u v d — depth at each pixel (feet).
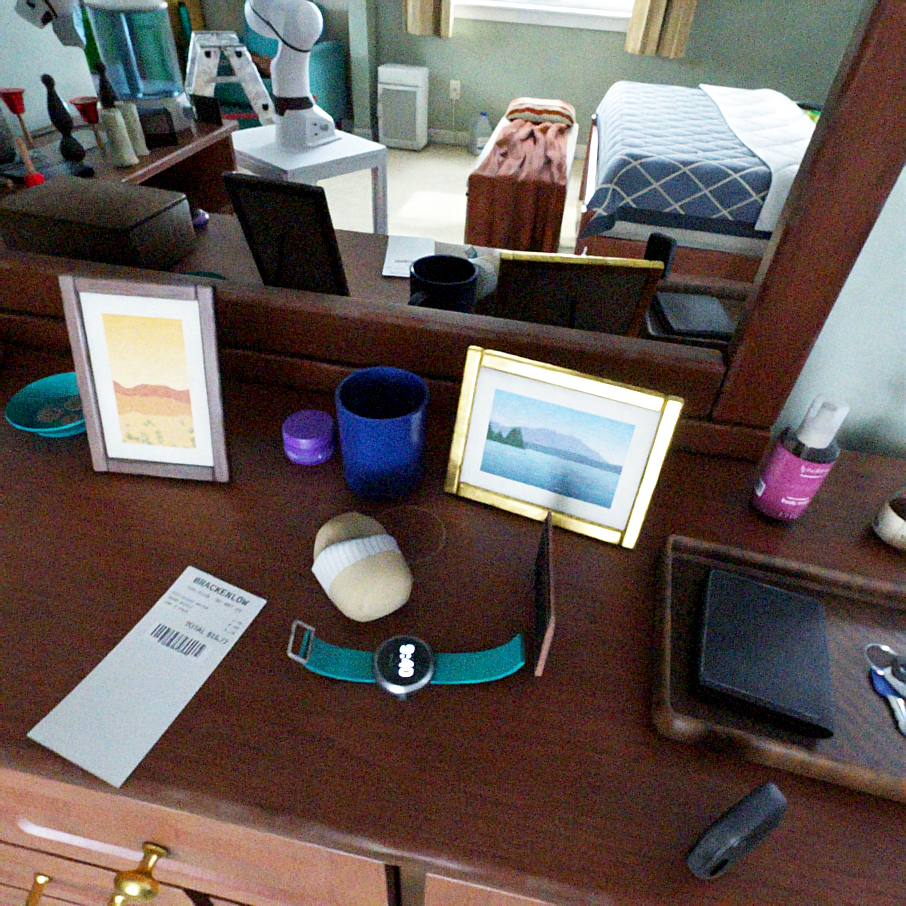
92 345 1.720
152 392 1.767
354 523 1.569
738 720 1.367
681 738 1.326
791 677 1.390
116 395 1.777
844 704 1.408
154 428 1.814
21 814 1.690
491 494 1.827
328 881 1.513
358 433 1.684
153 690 1.369
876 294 1.906
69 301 1.654
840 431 2.241
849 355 2.050
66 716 1.310
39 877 2.116
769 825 1.039
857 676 1.464
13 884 2.392
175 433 1.817
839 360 2.068
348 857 1.248
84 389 1.757
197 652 1.445
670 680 1.434
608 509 1.738
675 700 1.397
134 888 1.439
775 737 1.342
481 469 1.825
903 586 1.591
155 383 1.756
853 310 1.952
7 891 2.549
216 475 1.849
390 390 1.883
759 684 1.374
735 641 1.455
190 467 1.845
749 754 1.296
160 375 1.745
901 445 2.230
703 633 1.468
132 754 1.261
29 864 2.081
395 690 1.370
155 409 1.789
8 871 2.326
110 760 1.249
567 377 1.623
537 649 1.434
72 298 1.650
